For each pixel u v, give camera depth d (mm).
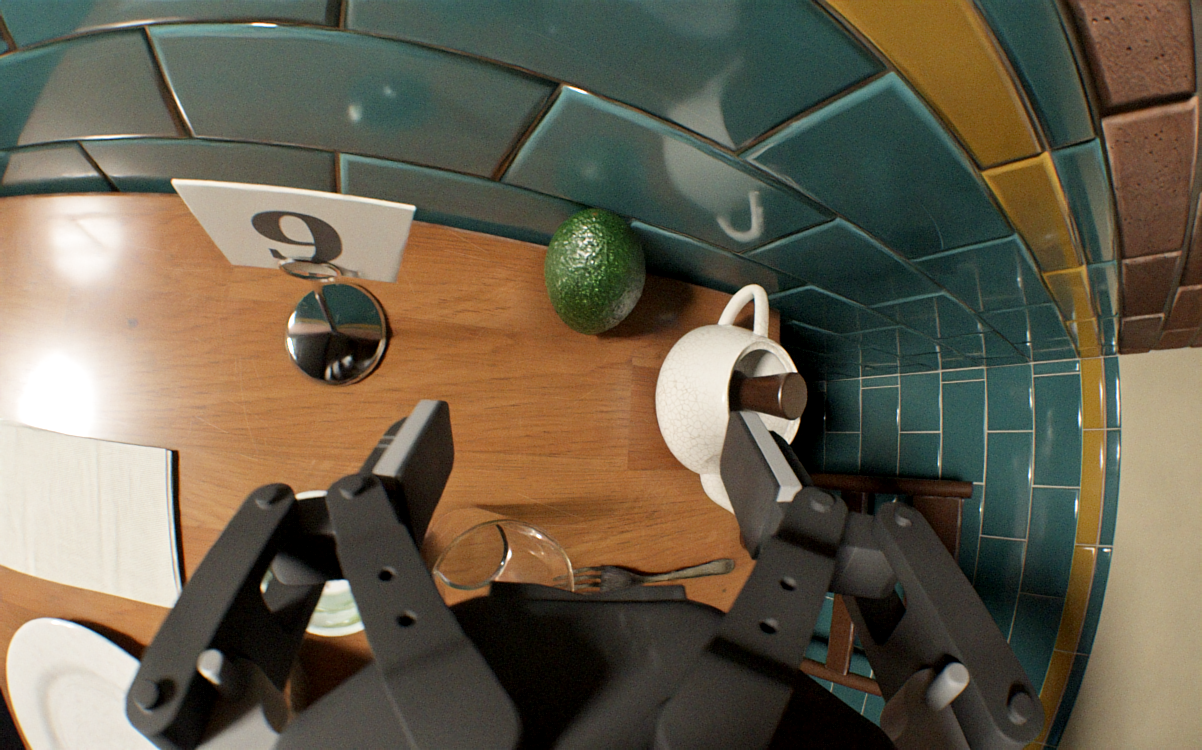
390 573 59
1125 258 217
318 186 246
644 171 246
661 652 58
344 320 262
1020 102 126
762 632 54
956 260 305
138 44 79
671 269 407
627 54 154
